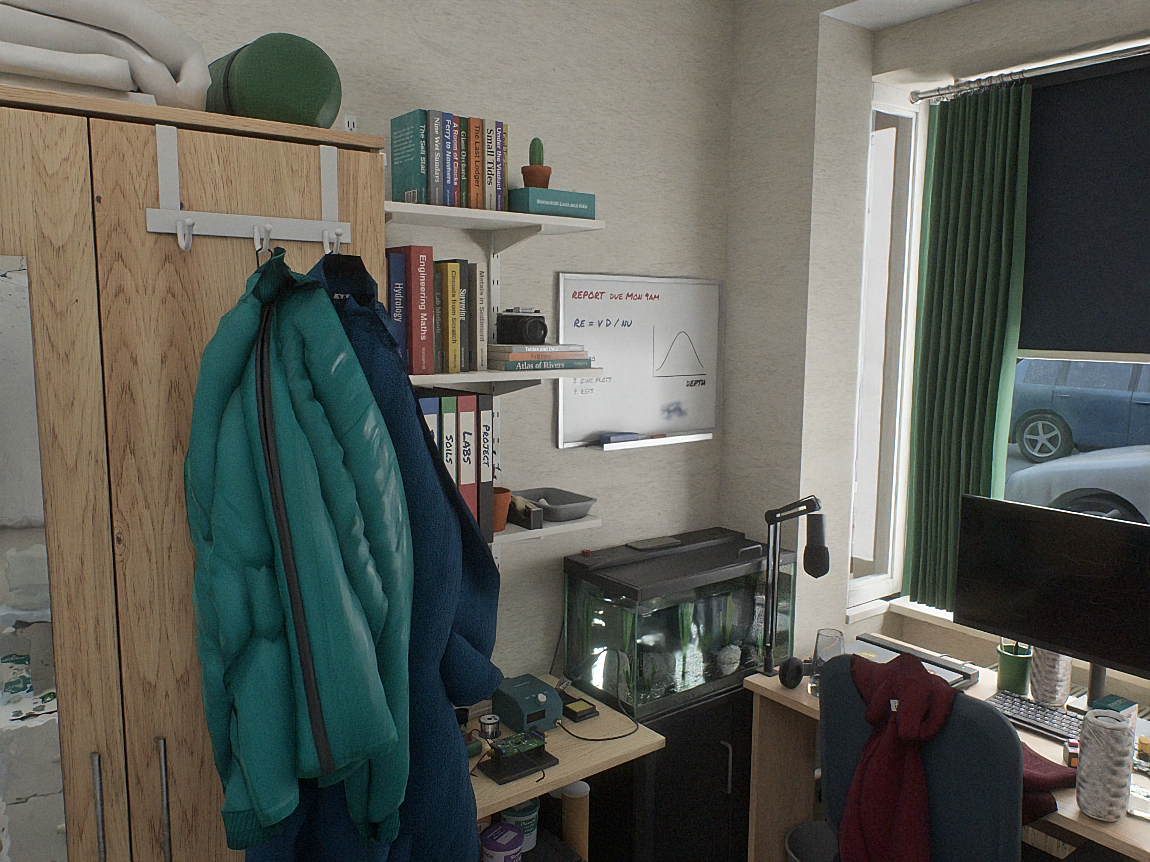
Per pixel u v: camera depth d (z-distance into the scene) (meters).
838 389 2.542
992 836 1.646
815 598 2.581
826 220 2.430
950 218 2.474
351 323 1.251
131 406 1.174
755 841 2.407
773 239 2.497
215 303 1.224
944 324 2.515
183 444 1.219
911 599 2.654
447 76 2.029
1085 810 1.704
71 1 1.189
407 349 1.828
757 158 2.521
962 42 2.273
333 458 1.171
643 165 2.407
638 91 2.369
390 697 1.249
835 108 2.403
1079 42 2.167
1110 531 1.904
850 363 2.563
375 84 1.928
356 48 1.894
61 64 1.182
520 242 2.056
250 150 1.231
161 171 1.164
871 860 1.798
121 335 1.158
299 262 1.289
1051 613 2.014
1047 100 2.362
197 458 1.123
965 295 2.460
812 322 2.440
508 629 2.298
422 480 1.312
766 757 2.397
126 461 1.178
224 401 1.132
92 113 1.128
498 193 1.949
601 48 2.281
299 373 1.167
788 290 2.468
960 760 1.672
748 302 2.585
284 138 1.280
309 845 1.345
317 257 1.304
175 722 1.252
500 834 1.881
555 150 2.229
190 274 1.201
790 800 2.483
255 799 1.088
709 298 2.598
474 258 2.122
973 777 1.656
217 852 1.308
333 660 1.113
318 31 1.842
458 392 1.916
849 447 2.603
